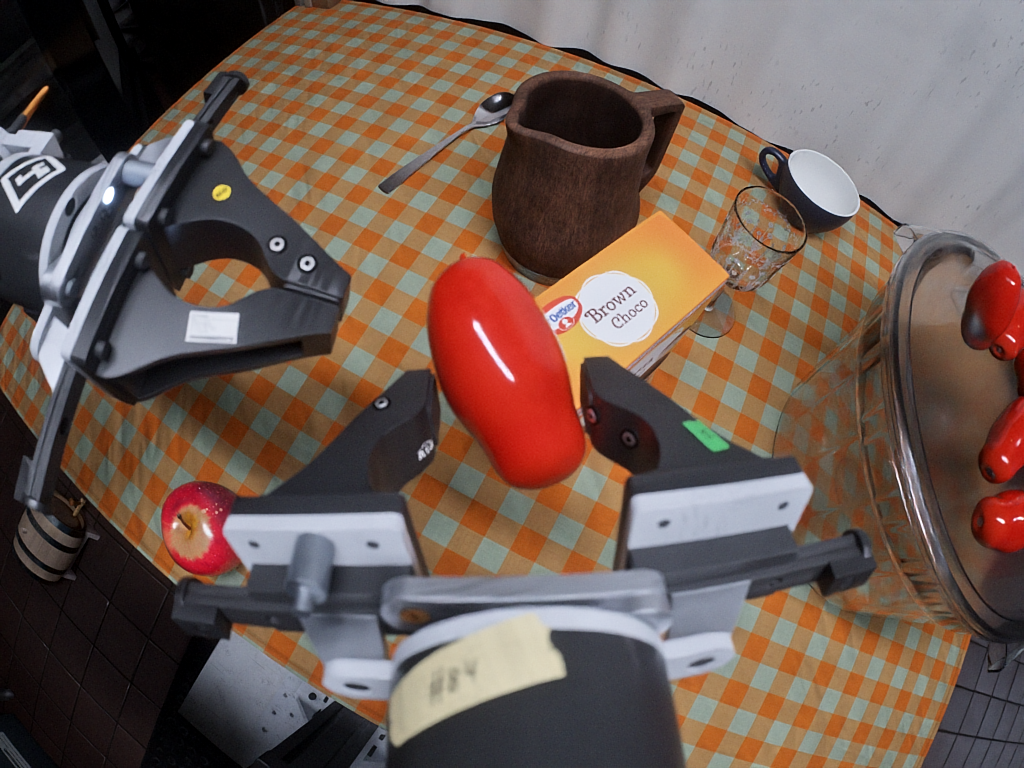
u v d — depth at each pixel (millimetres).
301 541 103
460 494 426
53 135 123
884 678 380
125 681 942
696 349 483
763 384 476
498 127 564
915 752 346
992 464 223
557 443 157
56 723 841
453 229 510
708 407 464
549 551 415
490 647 78
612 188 364
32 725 812
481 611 93
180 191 135
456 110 571
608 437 158
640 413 145
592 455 443
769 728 367
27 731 788
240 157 536
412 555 114
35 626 938
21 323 448
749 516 109
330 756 385
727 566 107
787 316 505
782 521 112
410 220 512
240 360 151
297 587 96
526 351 152
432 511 420
